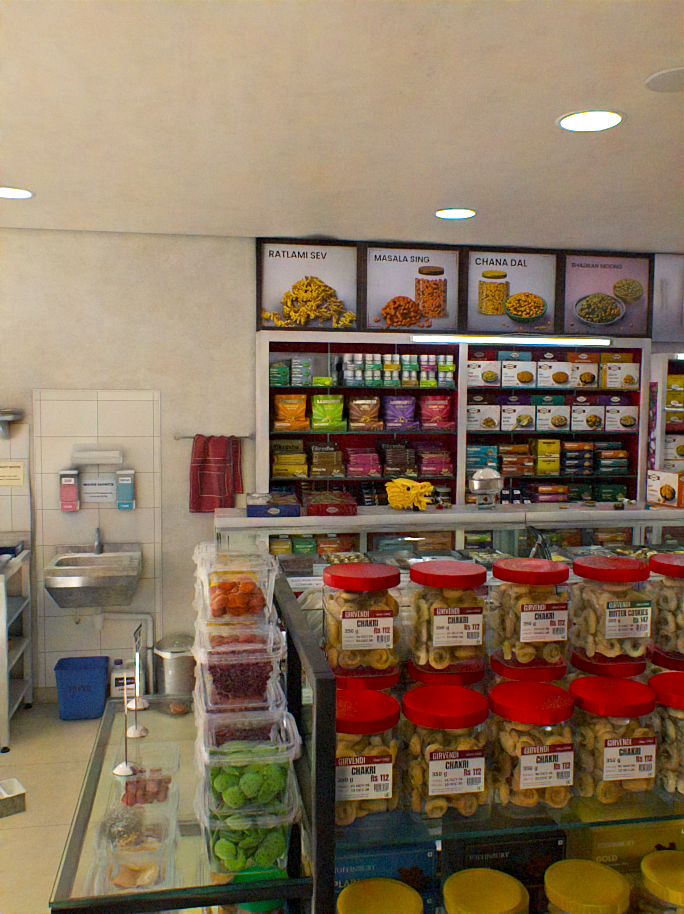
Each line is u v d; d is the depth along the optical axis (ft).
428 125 9.008
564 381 15.892
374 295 15.990
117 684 15.169
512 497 15.992
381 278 15.989
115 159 10.428
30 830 11.069
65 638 15.486
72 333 15.126
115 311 15.227
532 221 13.952
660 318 17.019
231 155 10.210
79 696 14.747
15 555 14.478
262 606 4.159
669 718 3.695
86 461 14.963
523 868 4.091
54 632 15.444
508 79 7.675
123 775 4.111
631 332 16.959
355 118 8.798
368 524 10.974
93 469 15.349
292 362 15.080
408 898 3.584
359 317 15.926
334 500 11.613
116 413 15.346
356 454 15.452
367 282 15.948
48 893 9.685
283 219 13.955
